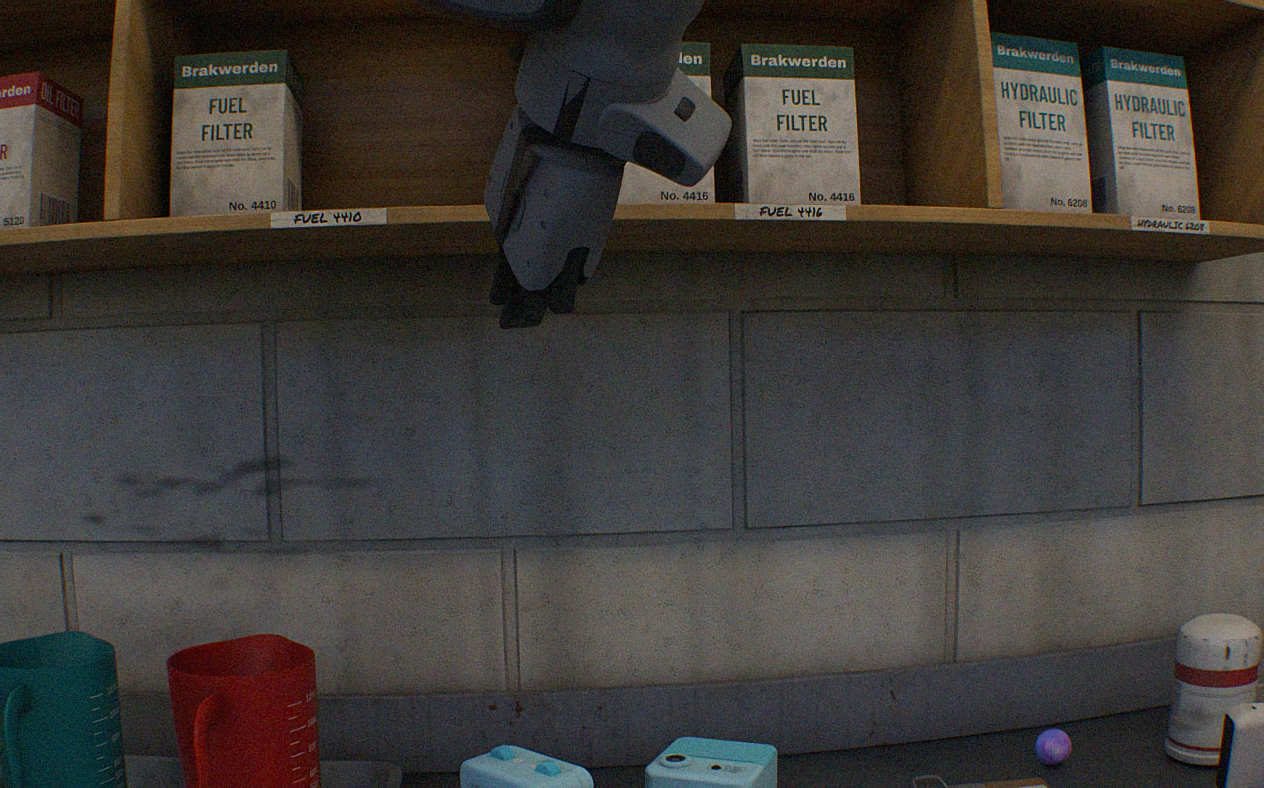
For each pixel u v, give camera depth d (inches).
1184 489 41.08
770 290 39.33
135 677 37.67
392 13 36.74
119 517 37.51
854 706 39.30
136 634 37.65
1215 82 37.49
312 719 29.90
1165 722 38.48
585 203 24.39
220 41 36.93
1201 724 33.02
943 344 39.96
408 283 38.19
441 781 37.17
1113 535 40.84
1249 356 41.25
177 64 31.58
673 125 22.82
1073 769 34.87
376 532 38.33
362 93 37.45
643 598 39.24
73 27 34.43
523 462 38.72
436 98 37.69
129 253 33.07
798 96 33.40
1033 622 40.61
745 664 39.63
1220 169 37.95
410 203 37.72
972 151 32.78
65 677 27.92
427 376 38.36
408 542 38.58
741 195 34.54
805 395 39.54
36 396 37.09
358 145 37.50
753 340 39.33
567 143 24.27
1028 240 35.28
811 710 39.15
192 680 27.93
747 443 39.39
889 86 39.10
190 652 31.00
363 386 38.17
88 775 28.35
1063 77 34.27
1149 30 36.88
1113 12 35.34
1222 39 36.49
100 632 37.52
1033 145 34.11
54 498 37.25
